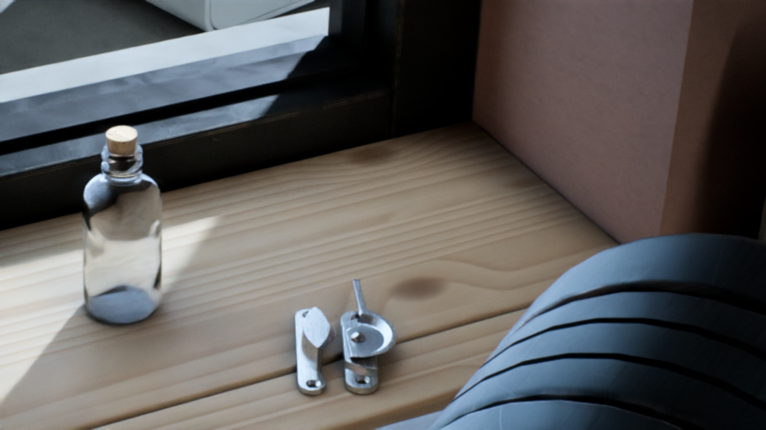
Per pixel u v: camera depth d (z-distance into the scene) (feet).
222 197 3.945
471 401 1.203
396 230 3.861
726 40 3.588
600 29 3.766
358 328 3.540
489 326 3.609
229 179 4.001
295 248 3.803
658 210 3.725
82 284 3.691
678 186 3.702
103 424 3.367
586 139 3.879
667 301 1.221
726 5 3.550
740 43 3.606
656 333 1.192
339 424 3.373
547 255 3.801
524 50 4.002
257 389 3.443
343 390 3.446
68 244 3.798
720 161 3.720
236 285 3.698
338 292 3.686
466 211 3.922
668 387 1.144
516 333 1.286
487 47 4.118
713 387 1.146
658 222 3.732
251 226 3.862
